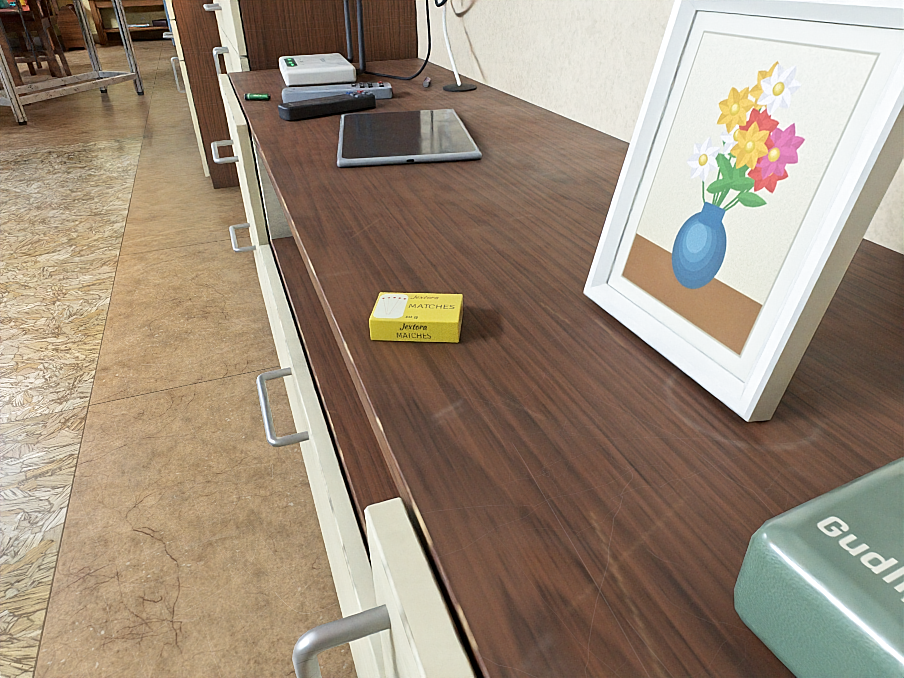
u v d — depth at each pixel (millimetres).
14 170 2734
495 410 328
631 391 339
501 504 272
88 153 2948
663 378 349
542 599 232
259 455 1132
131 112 3725
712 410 324
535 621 224
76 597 887
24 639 834
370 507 274
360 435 586
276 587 894
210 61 2231
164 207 2279
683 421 317
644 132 373
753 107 312
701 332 343
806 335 293
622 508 269
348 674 783
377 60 1435
